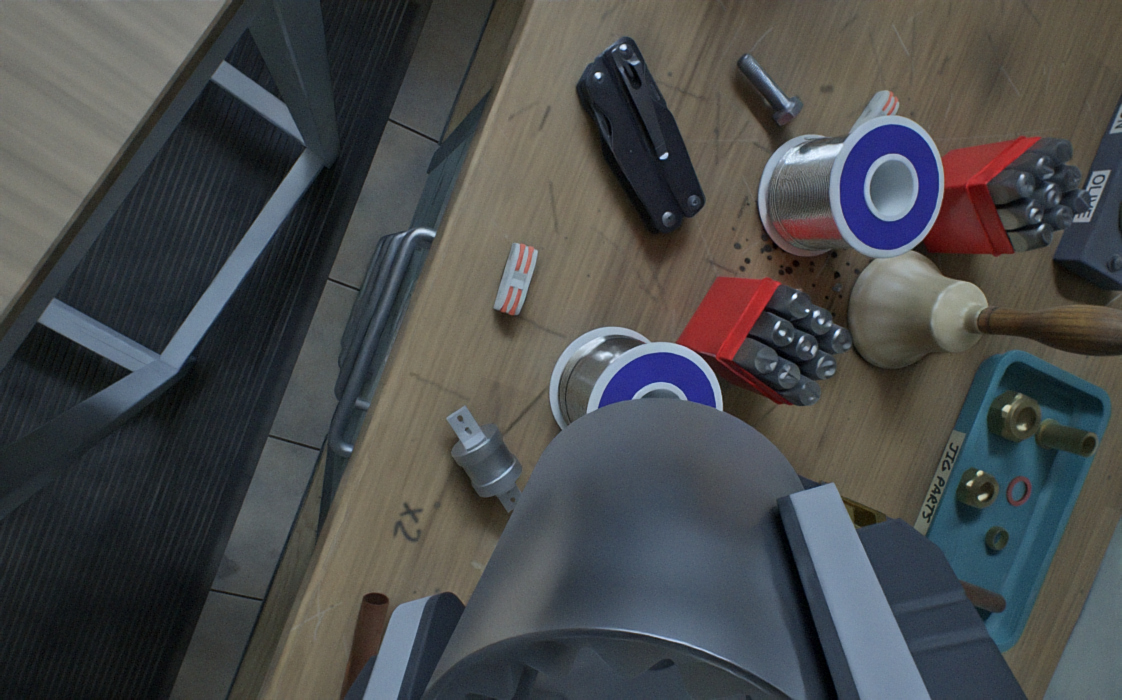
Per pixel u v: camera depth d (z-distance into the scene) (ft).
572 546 0.219
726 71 1.299
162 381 2.996
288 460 3.931
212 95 3.521
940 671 0.186
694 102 1.289
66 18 0.909
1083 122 1.598
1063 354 1.695
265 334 3.780
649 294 1.321
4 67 0.897
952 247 1.438
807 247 1.357
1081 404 1.713
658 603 0.189
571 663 0.193
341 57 3.680
